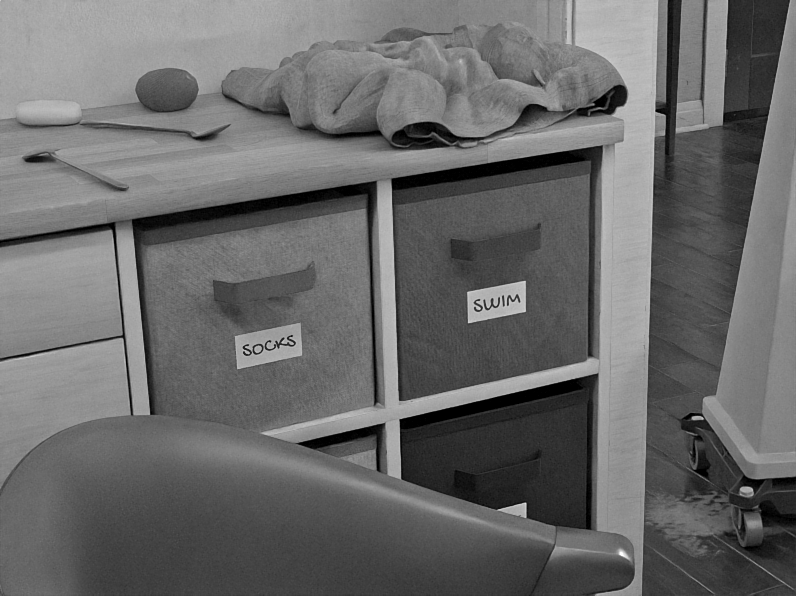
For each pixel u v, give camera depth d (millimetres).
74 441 1244
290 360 1708
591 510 1982
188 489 1329
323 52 1765
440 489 1851
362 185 1718
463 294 1781
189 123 1842
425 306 1763
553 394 1987
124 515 1253
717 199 4835
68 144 1756
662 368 3507
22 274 1526
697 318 3813
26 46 1890
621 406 2096
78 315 1566
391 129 1654
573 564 1457
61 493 1173
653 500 2883
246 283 1623
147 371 1666
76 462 1217
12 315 1534
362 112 1716
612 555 1448
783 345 2664
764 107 5888
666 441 3131
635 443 2128
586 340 1883
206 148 1717
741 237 4445
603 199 1827
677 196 4882
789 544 2706
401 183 2001
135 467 1280
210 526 1347
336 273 1703
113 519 1235
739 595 2547
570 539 1468
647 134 1980
